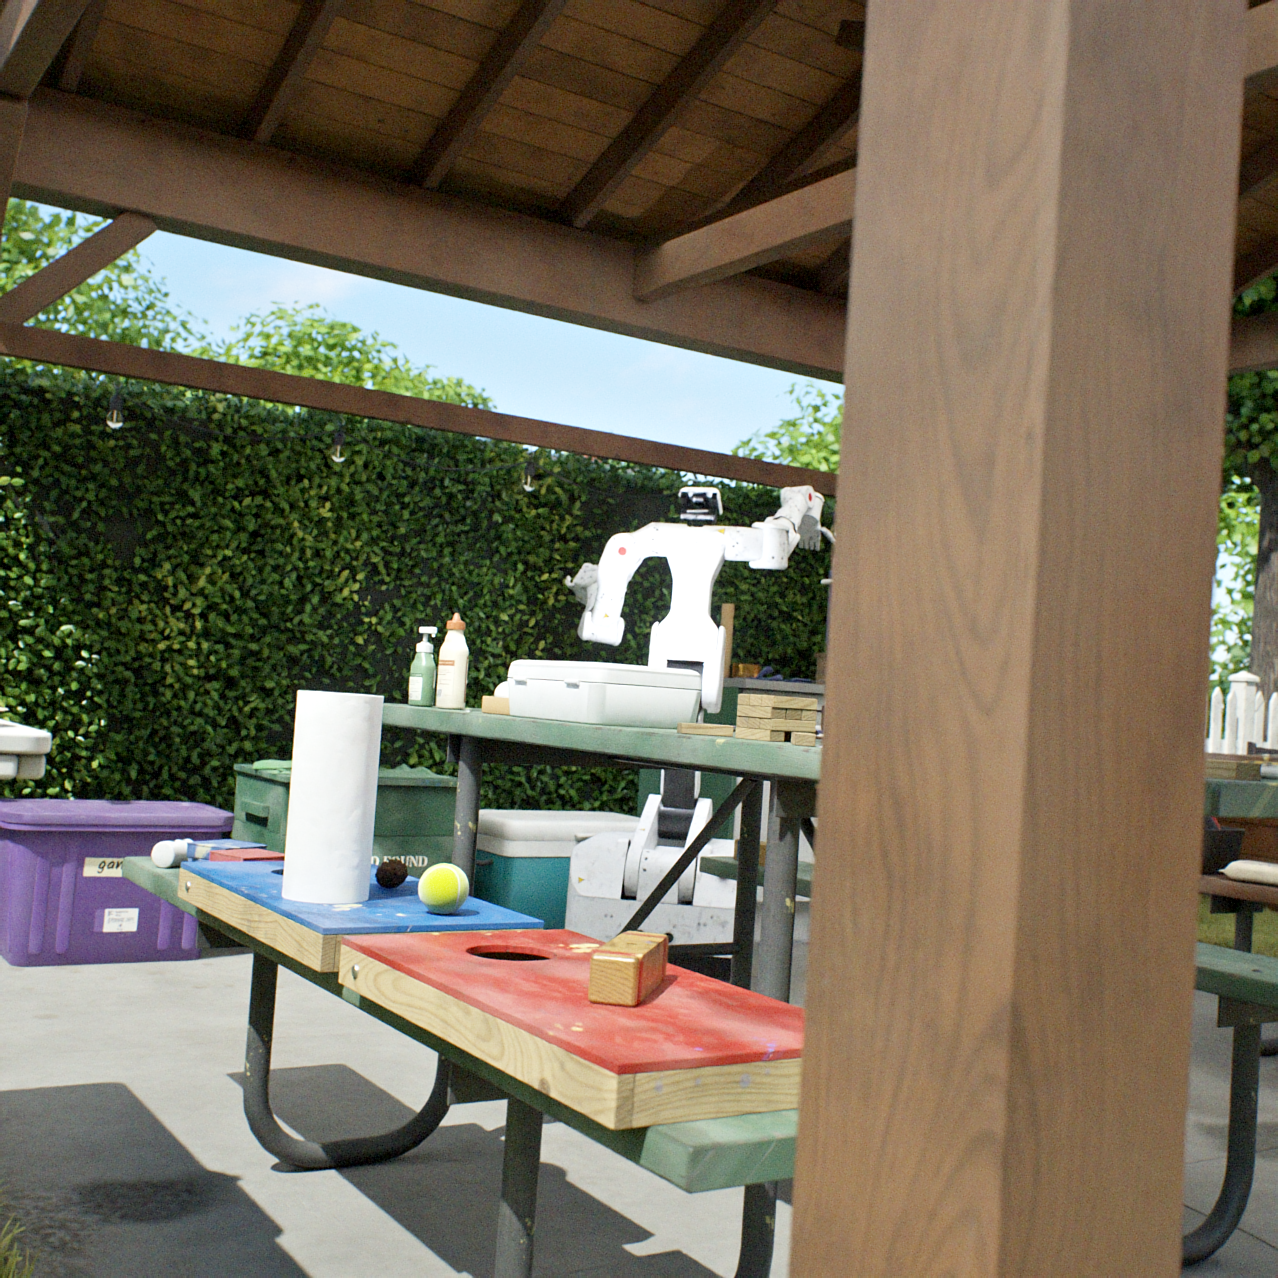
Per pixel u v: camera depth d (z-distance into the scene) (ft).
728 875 10.890
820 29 14.794
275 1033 10.864
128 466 15.446
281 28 13.833
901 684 2.372
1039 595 2.184
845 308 18.683
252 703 16.011
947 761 2.273
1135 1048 2.305
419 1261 6.770
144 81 14.229
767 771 5.861
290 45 13.808
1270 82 10.321
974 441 2.278
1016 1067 2.162
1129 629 2.293
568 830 15.321
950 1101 2.213
